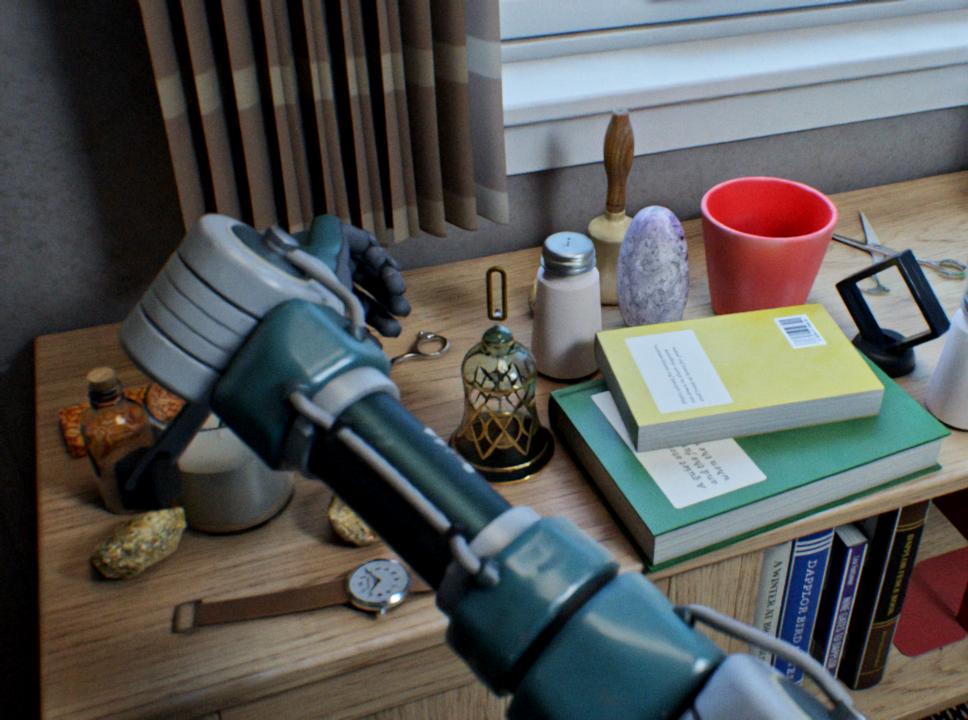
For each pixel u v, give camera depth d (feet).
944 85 3.666
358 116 2.640
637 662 1.359
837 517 2.534
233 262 1.591
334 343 1.585
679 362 2.616
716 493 2.379
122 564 2.204
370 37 2.601
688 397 2.512
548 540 1.459
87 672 2.081
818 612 3.307
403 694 2.339
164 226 2.925
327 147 2.650
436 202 2.843
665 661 1.362
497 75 2.716
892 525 2.998
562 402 2.606
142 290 2.999
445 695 2.436
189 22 2.375
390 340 2.961
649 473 2.422
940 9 3.768
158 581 2.265
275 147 2.653
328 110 2.593
